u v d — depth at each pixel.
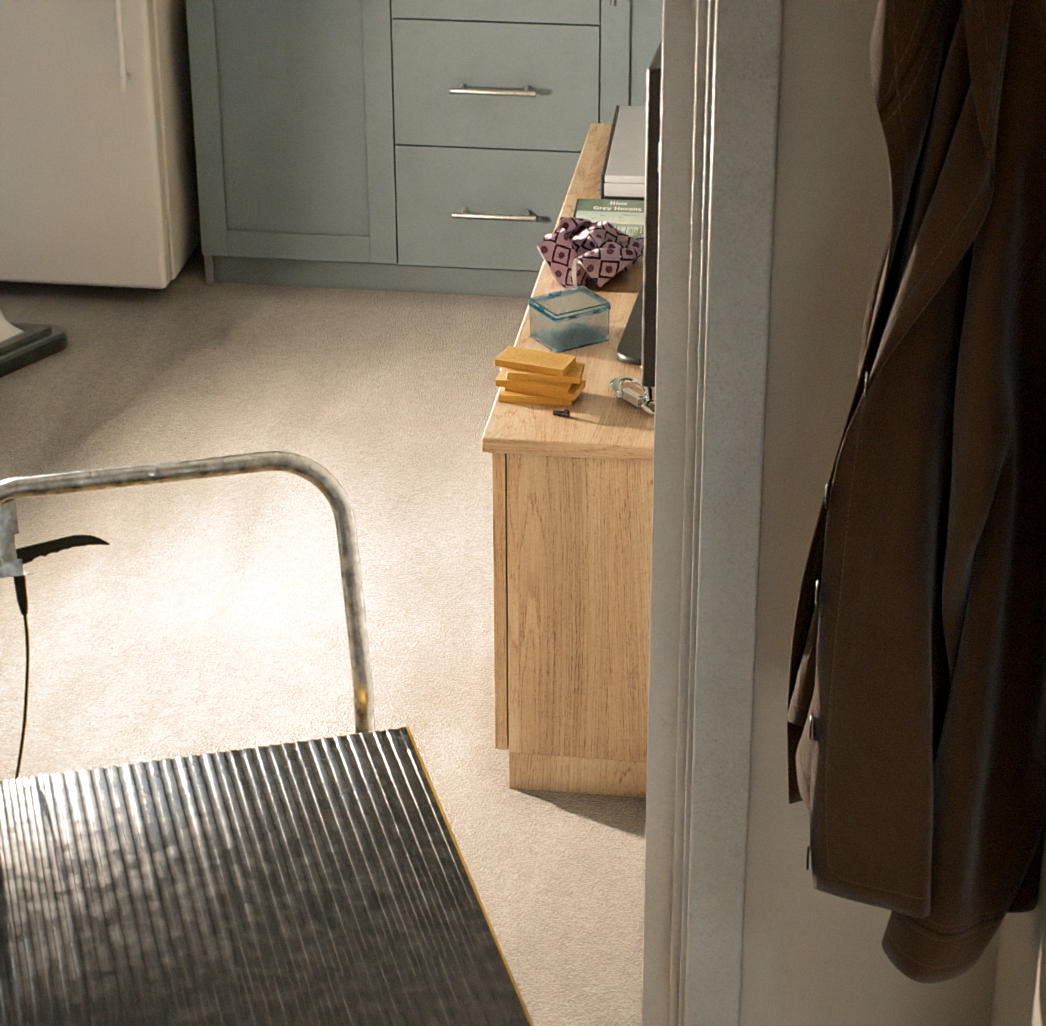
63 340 5.020
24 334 4.989
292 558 4.255
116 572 4.215
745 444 2.115
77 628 4.051
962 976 2.341
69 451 4.623
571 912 3.374
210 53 5.080
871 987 2.360
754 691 2.236
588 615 3.492
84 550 4.284
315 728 3.782
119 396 4.834
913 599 1.756
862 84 1.979
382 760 2.527
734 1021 2.382
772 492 2.147
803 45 1.972
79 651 3.986
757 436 2.111
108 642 4.011
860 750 1.800
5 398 4.829
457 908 2.308
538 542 3.452
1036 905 1.947
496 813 3.581
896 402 1.713
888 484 1.734
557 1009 3.193
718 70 1.976
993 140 1.603
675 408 2.261
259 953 2.247
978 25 1.588
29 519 4.386
